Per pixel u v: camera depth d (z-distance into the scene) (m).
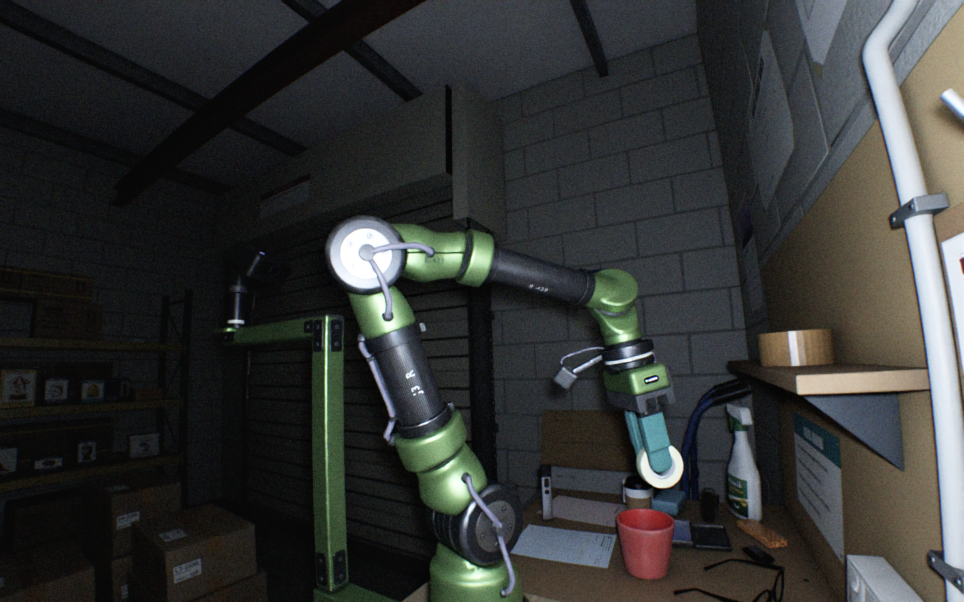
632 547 0.644
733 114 1.285
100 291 2.802
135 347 2.590
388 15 1.464
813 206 0.533
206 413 3.487
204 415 3.467
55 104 1.991
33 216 2.425
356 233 0.340
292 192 2.627
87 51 1.604
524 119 2.303
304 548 2.537
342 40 1.571
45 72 1.750
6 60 1.643
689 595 0.574
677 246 1.830
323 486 0.482
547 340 2.098
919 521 0.299
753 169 1.107
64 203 2.600
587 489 1.816
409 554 2.248
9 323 2.276
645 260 1.896
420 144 2.088
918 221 0.257
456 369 2.275
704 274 1.760
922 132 0.256
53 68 1.733
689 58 1.873
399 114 2.195
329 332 0.510
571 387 2.010
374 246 0.346
